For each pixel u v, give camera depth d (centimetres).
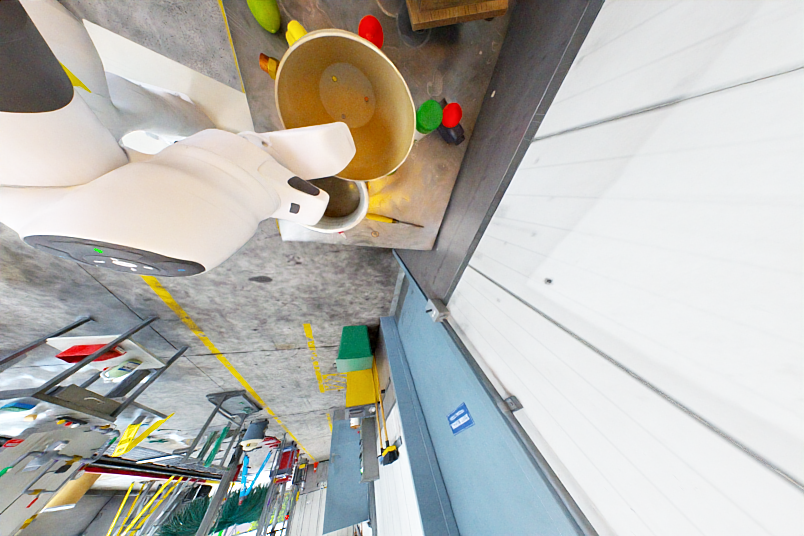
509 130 48.0
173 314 182.2
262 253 157.6
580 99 32.9
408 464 121.8
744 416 18.6
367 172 34.8
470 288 62.3
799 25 16.7
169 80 50.8
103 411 142.2
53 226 10.0
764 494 17.7
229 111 56.6
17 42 7.9
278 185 19.0
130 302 165.0
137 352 171.4
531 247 41.3
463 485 90.5
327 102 29.6
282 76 21.5
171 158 14.3
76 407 128.4
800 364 16.4
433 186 70.7
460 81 52.8
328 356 289.6
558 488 32.0
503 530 66.8
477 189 59.9
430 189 71.3
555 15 37.4
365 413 259.9
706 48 21.1
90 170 12.3
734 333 19.2
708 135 20.9
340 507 328.7
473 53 49.6
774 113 17.6
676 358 22.6
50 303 152.2
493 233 52.6
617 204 28.0
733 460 19.1
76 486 401.2
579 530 31.3
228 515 665.5
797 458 16.4
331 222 59.2
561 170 35.7
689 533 21.5
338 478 361.0
